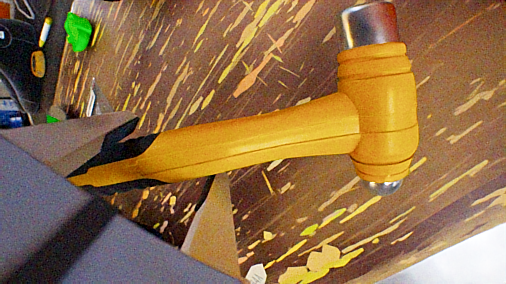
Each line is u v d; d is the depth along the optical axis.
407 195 0.149
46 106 0.564
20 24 0.497
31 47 0.527
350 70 0.099
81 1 0.347
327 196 0.182
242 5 0.190
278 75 0.186
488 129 0.116
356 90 0.098
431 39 0.124
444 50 0.121
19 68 0.520
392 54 0.089
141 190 0.321
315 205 0.189
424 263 0.262
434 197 0.139
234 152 0.111
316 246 0.194
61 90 0.451
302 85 0.178
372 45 0.089
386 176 0.106
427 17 0.123
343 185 0.174
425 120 0.135
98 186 0.117
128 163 0.112
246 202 0.225
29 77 0.544
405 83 0.089
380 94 0.092
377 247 0.166
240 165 0.116
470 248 0.231
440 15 0.119
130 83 0.293
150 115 0.280
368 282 0.173
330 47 0.160
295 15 0.169
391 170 0.103
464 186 0.128
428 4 0.121
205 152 0.111
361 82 0.096
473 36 0.112
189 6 0.220
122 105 0.312
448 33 0.118
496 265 0.220
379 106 0.093
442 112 0.129
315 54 0.167
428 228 0.144
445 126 0.129
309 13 0.163
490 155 0.118
